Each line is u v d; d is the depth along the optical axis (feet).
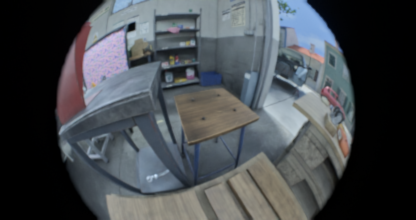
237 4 2.819
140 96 0.302
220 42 6.087
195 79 7.136
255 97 4.351
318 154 0.381
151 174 1.550
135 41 3.442
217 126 1.013
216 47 6.804
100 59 2.118
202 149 2.965
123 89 0.331
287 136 3.205
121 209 0.316
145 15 3.048
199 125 1.020
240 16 3.290
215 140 3.186
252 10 2.387
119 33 2.013
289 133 3.332
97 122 0.236
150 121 0.432
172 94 6.049
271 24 2.089
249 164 1.141
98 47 1.589
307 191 0.419
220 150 2.937
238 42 4.502
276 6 1.274
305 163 0.544
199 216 0.521
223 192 0.759
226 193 0.747
